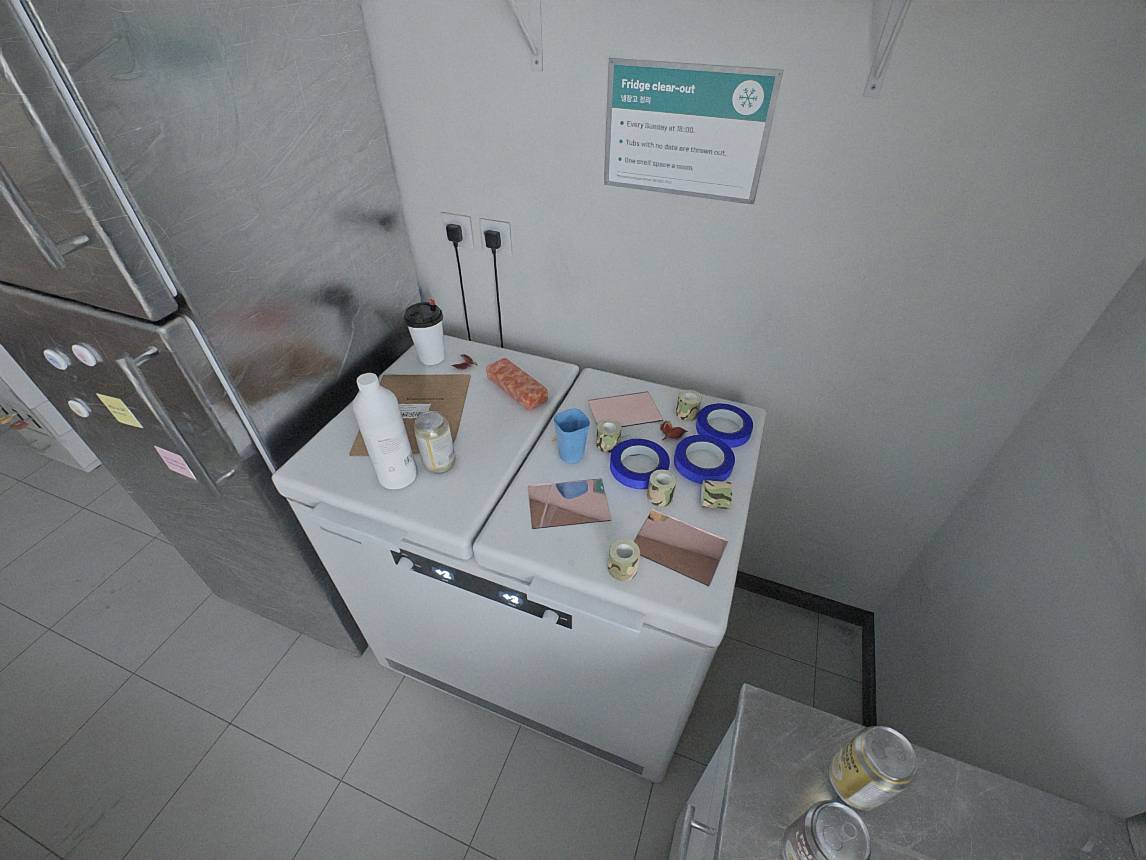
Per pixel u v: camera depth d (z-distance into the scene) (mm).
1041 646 912
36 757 1496
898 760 598
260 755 1505
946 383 1174
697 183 1092
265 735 1543
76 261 813
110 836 1365
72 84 675
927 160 935
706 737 1545
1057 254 953
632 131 1073
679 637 907
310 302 1127
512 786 1454
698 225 1151
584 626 1000
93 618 1805
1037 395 1120
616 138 1093
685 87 992
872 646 1662
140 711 1588
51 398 1210
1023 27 791
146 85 750
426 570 1087
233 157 894
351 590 1332
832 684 1655
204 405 964
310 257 1098
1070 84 811
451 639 1296
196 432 1044
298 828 1382
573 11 984
